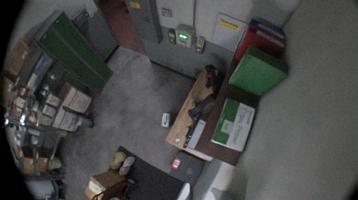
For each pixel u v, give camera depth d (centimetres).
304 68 45.7
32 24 69.1
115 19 332.6
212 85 149.5
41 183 91.3
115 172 179.8
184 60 210.4
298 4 62.1
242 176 58.8
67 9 119.3
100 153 198.9
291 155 34.2
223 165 95.5
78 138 203.8
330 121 23.3
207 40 147.7
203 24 128.4
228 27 116.0
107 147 204.8
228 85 93.8
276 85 70.3
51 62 133.1
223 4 97.2
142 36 176.2
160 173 195.0
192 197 119.6
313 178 20.0
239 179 59.7
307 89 39.8
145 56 279.9
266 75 66.9
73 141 199.7
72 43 136.4
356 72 16.1
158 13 138.2
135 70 266.0
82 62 170.6
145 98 244.2
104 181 133.2
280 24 86.1
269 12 82.7
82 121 184.0
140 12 130.6
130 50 285.8
